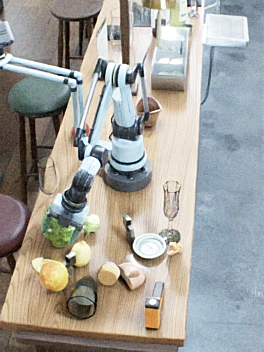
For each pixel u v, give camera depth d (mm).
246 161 3759
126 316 1659
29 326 1649
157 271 1776
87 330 1627
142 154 1997
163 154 2168
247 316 2901
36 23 5187
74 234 1679
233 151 3833
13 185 3647
